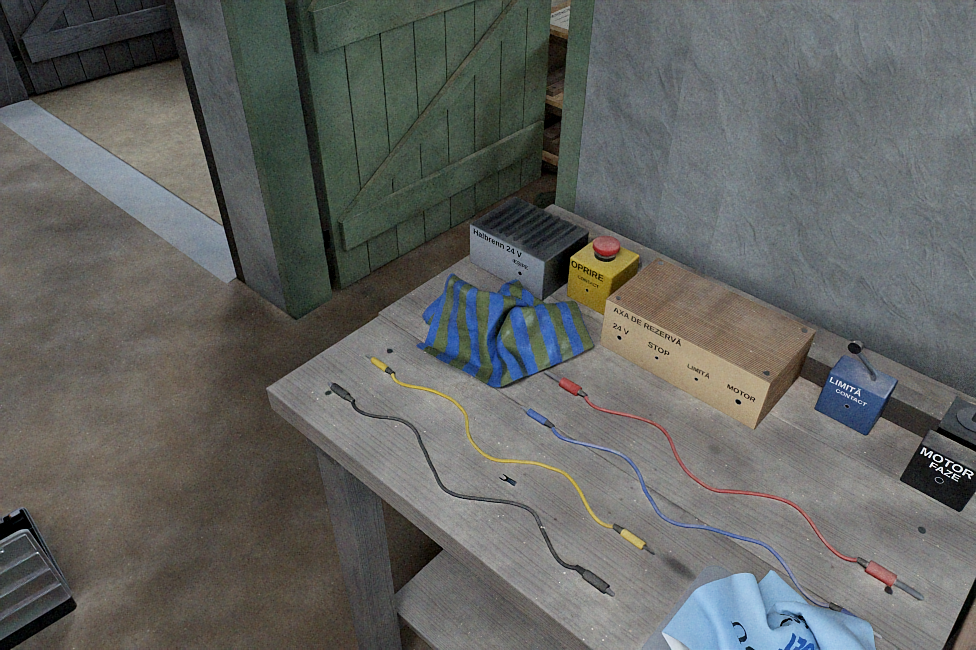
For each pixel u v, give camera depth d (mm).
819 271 1110
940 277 997
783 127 1039
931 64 883
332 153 2242
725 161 1125
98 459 2018
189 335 2386
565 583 811
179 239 2767
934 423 944
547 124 3229
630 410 998
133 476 1978
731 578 717
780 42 986
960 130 896
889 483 913
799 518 875
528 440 958
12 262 2663
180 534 1849
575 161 1320
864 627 751
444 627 1425
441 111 2461
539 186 3070
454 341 1074
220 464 2009
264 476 1981
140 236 2787
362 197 2383
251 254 2424
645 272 1080
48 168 3146
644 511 880
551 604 793
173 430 2095
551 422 981
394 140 2399
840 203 1038
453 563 1526
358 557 1215
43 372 2259
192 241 2757
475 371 1024
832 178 1028
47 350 2330
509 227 1179
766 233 1138
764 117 1050
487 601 1465
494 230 1173
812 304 1145
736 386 956
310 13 1963
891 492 903
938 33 863
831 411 983
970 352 1019
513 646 1399
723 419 987
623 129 1219
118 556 1803
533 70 2738
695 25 1052
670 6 1063
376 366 1052
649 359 1037
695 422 983
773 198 1102
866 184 1002
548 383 1033
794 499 894
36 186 3040
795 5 951
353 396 1012
